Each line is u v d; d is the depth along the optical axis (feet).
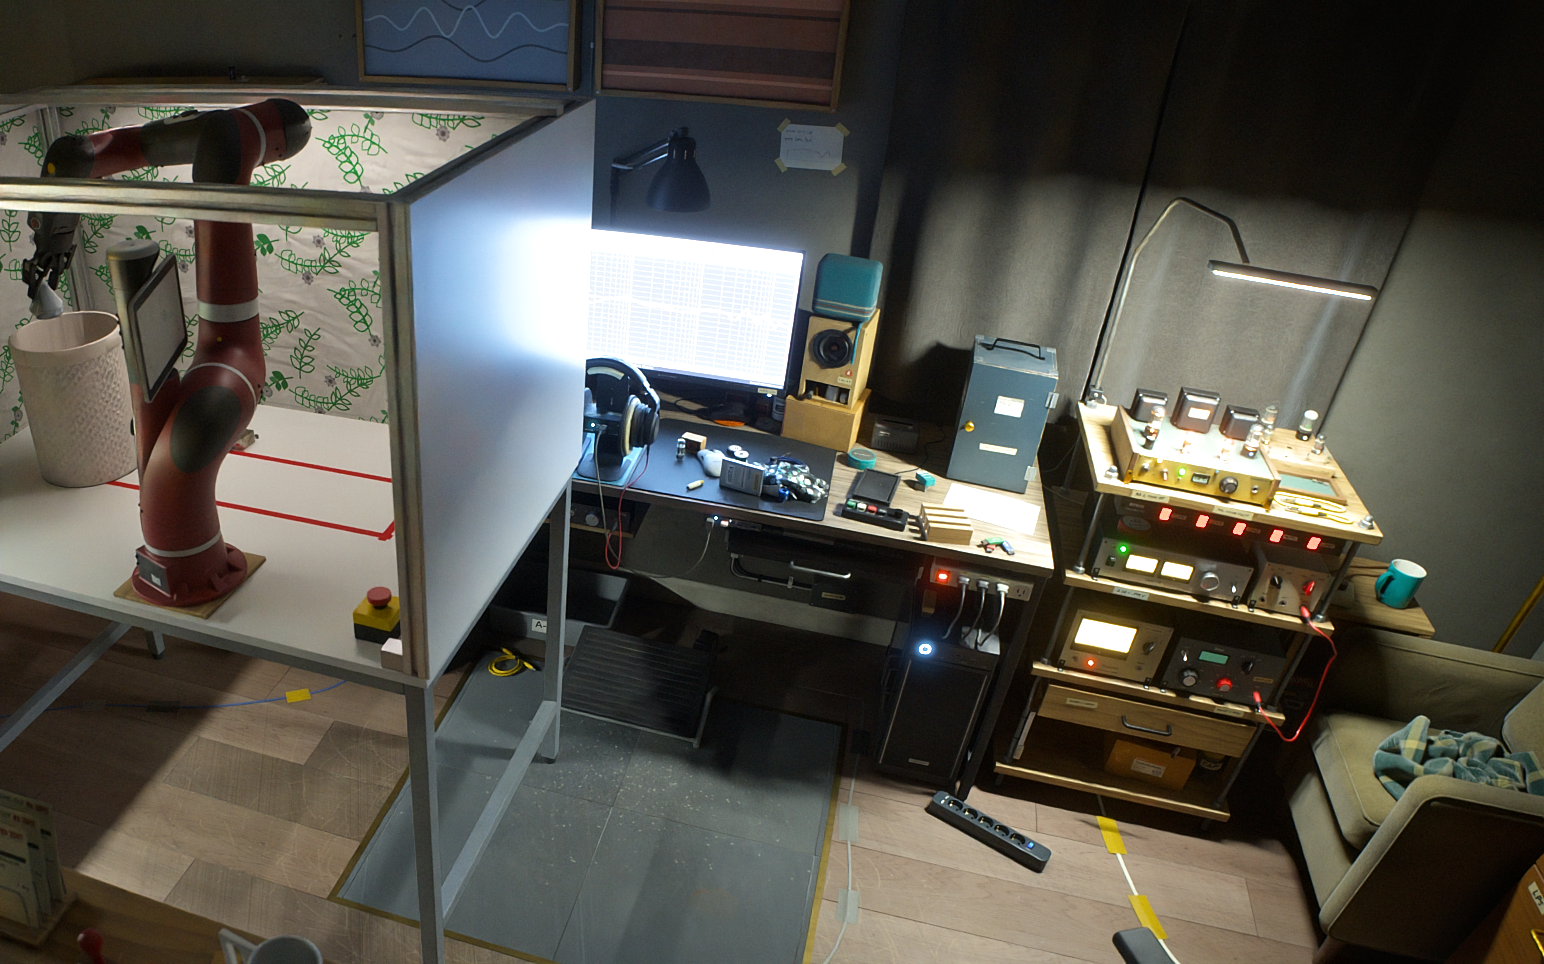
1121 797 8.236
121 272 5.174
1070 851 8.151
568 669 9.801
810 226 8.468
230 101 6.261
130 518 7.020
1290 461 6.992
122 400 7.262
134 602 6.234
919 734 8.529
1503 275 6.642
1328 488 6.819
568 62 8.204
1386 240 6.745
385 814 8.751
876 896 7.901
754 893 7.982
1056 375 7.381
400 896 8.064
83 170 6.134
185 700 9.966
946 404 8.866
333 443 7.808
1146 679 7.645
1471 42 5.954
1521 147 6.217
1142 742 8.153
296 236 7.419
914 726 8.505
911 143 7.729
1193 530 7.293
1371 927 6.516
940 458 8.438
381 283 4.407
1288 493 6.772
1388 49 6.084
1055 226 7.672
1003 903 7.774
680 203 6.695
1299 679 8.676
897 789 8.803
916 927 7.645
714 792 8.858
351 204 4.250
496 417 5.685
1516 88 6.064
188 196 4.510
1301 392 7.515
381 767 9.200
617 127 8.583
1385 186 6.551
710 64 7.845
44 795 8.975
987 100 7.278
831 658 10.251
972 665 7.999
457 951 7.643
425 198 4.277
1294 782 7.771
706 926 7.752
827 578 10.210
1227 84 6.660
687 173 6.651
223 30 9.273
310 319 7.770
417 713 5.824
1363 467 7.732
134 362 5.471
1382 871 6.289
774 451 8.523
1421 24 5.909
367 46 8.739
